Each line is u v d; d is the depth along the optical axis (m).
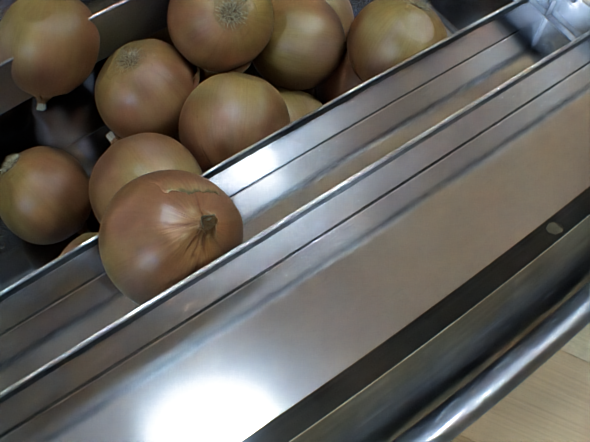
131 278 0.349
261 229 0.454
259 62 0.537
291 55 0.520
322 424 0.253
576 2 0.528
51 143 0.587
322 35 0.520
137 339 0.347
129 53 0.482
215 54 0.478
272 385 0.355
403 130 0.495
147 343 0.359
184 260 0.344
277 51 0.521
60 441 0.335
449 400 0.293
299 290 0.380
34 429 0.337
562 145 0.433
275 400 0.352
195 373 0.356
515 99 0.425
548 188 0.417
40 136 0.571
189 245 0.344
